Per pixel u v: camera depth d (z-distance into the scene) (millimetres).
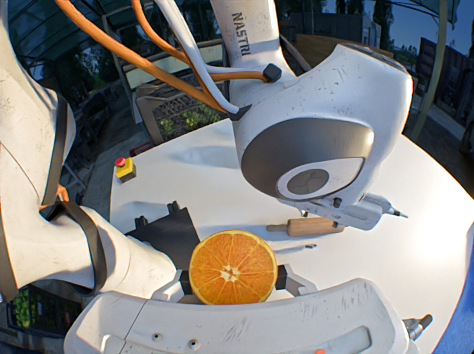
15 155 55
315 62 1784
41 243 67
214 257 122
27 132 67
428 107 762
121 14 3273
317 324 57
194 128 805
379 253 279
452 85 1977
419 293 158
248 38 139
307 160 97
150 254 264
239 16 118
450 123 1994
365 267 268
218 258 122
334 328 51
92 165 2251
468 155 1146
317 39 1545
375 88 80
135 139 2571
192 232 368
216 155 611
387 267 247
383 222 331
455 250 160
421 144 1630
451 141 1531
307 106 97
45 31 1393
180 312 74
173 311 74
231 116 131
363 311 54
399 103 80
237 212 435
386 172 443
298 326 59
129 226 430
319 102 95
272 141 102
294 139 97
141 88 806
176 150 668
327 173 108
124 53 73
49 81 3020
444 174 356
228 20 122
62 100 116
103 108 3508
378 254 278
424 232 260
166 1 61
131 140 2575
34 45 1445
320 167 102
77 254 108
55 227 94
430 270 180
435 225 254
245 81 156
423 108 818
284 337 54
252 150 112
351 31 4290
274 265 116
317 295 79
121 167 552
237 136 135
